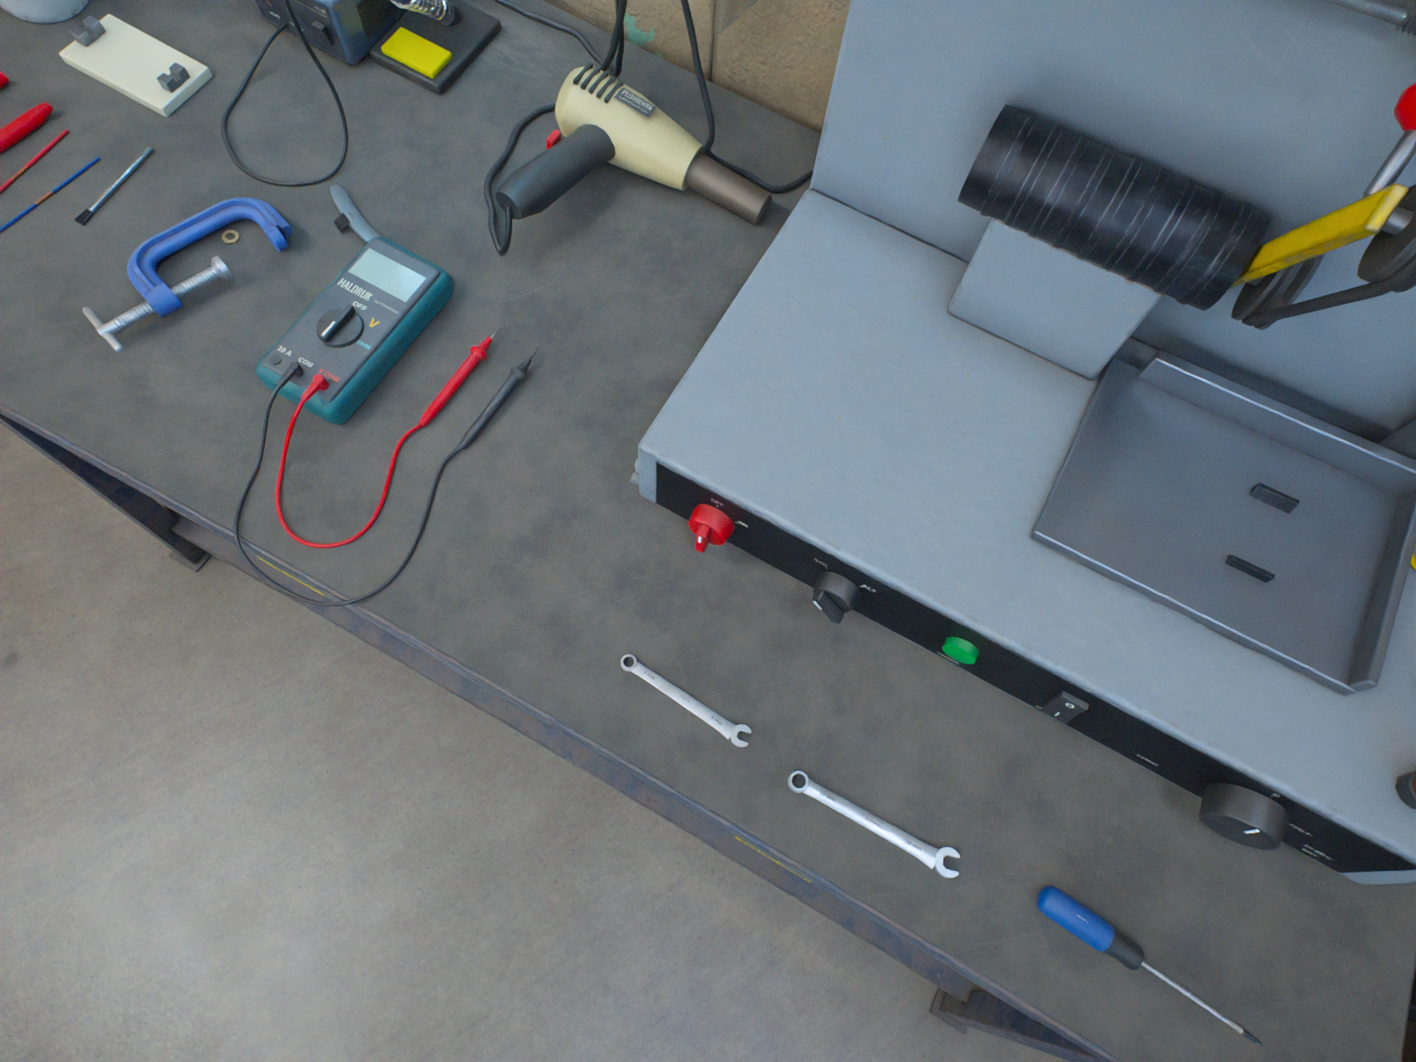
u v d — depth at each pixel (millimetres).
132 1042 1390
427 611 781
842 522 729
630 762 745
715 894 1511
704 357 781
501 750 1578
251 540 796
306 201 940
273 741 1561
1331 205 648
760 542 776
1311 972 719
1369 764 682
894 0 679
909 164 787
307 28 986
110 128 956
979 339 807
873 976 1481
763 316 802
